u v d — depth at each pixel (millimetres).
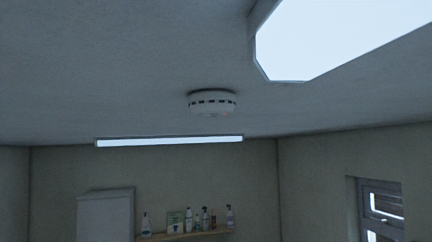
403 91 697
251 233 3804
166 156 3610
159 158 3588
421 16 134
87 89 542
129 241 2932
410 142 1884
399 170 1972
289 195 3623
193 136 2271
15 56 354
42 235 3250
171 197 3593
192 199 3651
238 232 3764
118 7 242
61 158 3340
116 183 3457
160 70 429
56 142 2655
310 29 166
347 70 476
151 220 3398
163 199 3569
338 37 154
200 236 3646
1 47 325
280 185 3886
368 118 1412
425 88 671
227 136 2337
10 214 2862
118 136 2108
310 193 3119
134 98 646
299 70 217
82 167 3384
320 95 702
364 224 2482
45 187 3285
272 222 3882
